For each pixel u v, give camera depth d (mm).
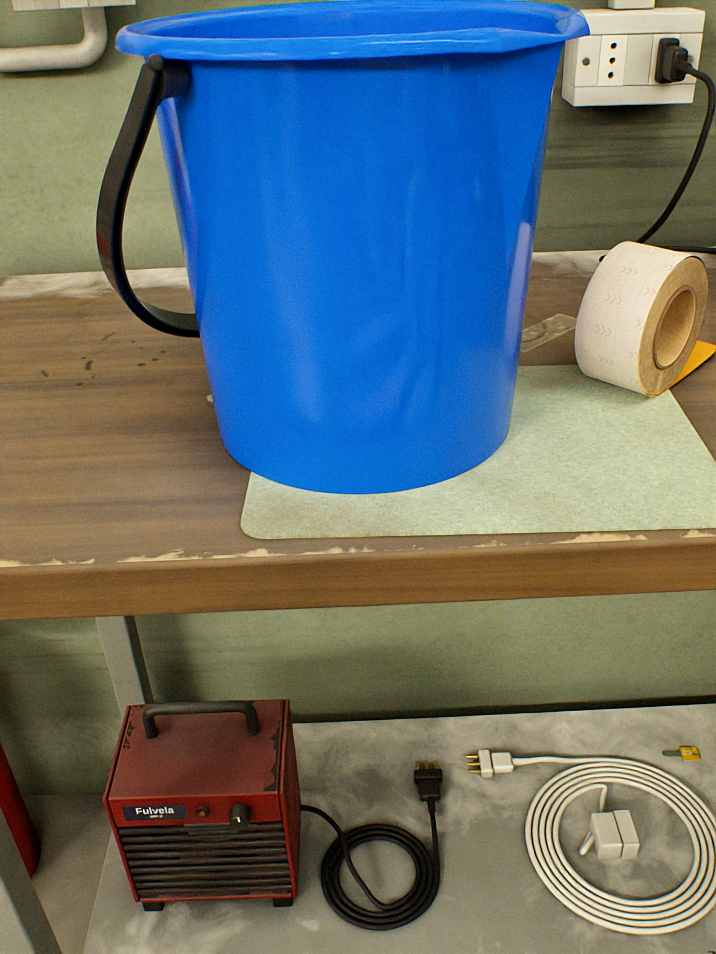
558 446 602
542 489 557
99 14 815
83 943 1231
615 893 1059
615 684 1345
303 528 530
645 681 1344
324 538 525
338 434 533
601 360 635
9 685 1315
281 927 1039
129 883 1028
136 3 832
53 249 959
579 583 523
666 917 1026
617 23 802
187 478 588
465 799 1185
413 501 551
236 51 403
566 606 1257
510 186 477
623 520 525
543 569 517
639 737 1263
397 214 455
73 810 1425
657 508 535
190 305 861
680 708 1307
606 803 1171
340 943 1020
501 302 523
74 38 846
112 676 1200
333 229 458
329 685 1330
